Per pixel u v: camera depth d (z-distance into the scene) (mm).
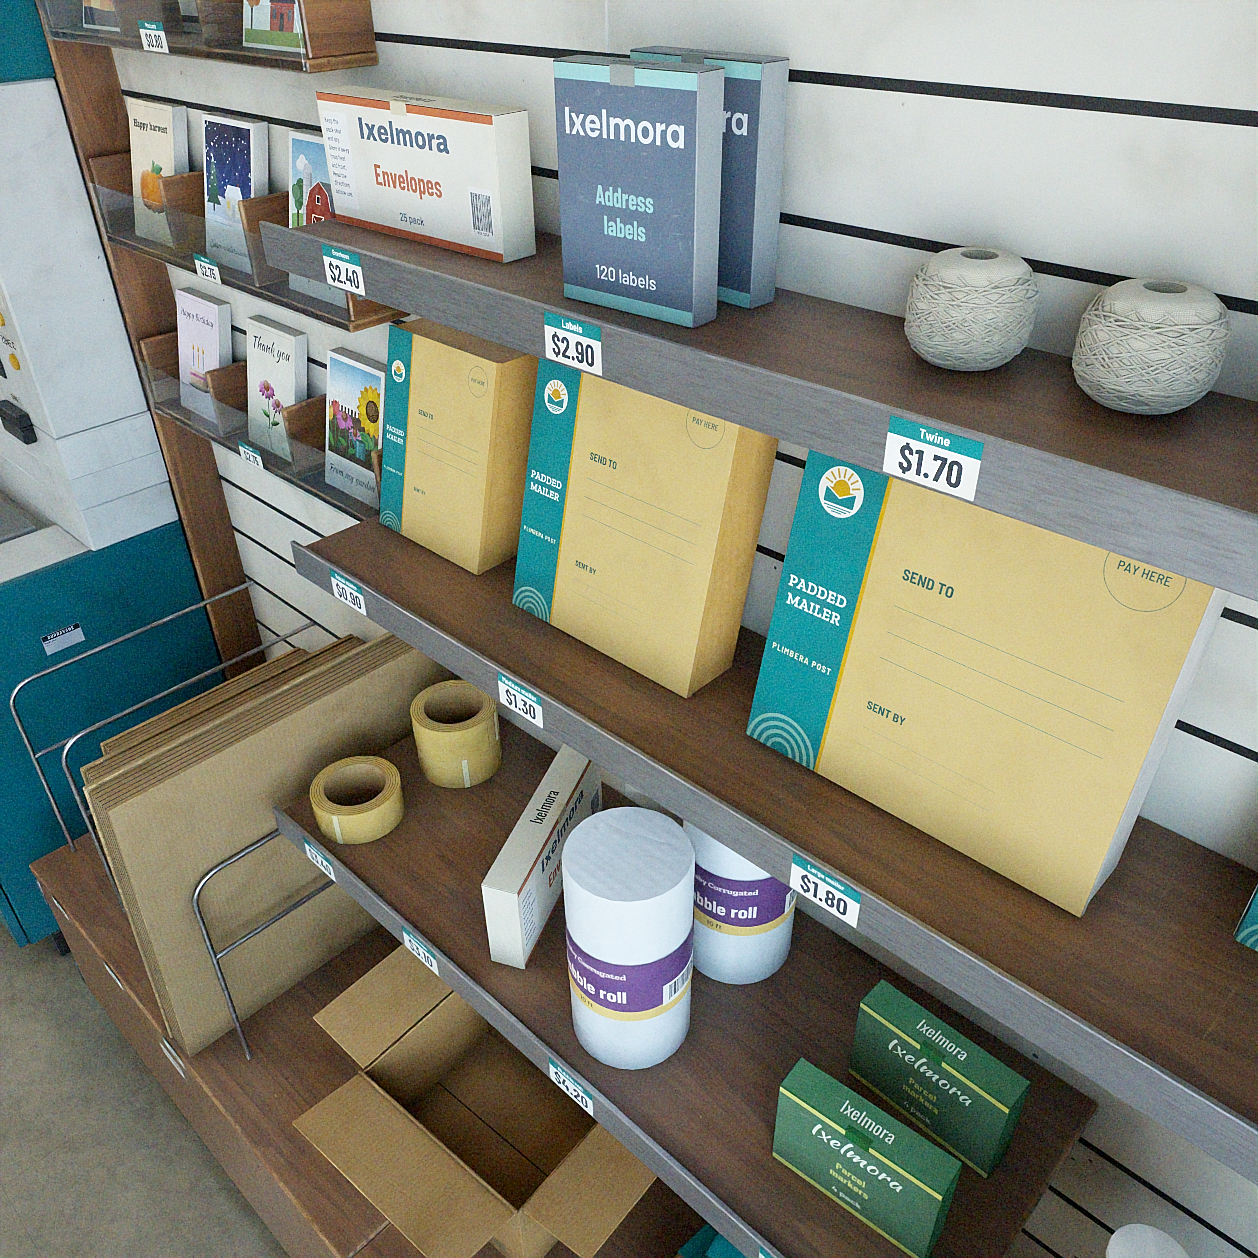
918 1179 834
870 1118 876
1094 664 706
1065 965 721
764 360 728
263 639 2032
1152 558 551
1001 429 627
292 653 1871
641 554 966
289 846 1454
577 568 1028
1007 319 668
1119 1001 697
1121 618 688
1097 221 676
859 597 818
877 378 697
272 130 1284
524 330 825
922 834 825
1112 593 688
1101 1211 1063
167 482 1996
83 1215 1785
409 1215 1185
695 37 824
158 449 1958
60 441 1826
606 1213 1184
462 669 1043
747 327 786
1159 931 743
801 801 857
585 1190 1212
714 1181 946
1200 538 530
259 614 1992
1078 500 566
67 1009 2122
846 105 761
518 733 1465
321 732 1379
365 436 1354
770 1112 999
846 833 827
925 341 691
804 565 846
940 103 714
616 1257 1304
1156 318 600
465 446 1119
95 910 1775
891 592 798
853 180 782
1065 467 563
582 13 889
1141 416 639
